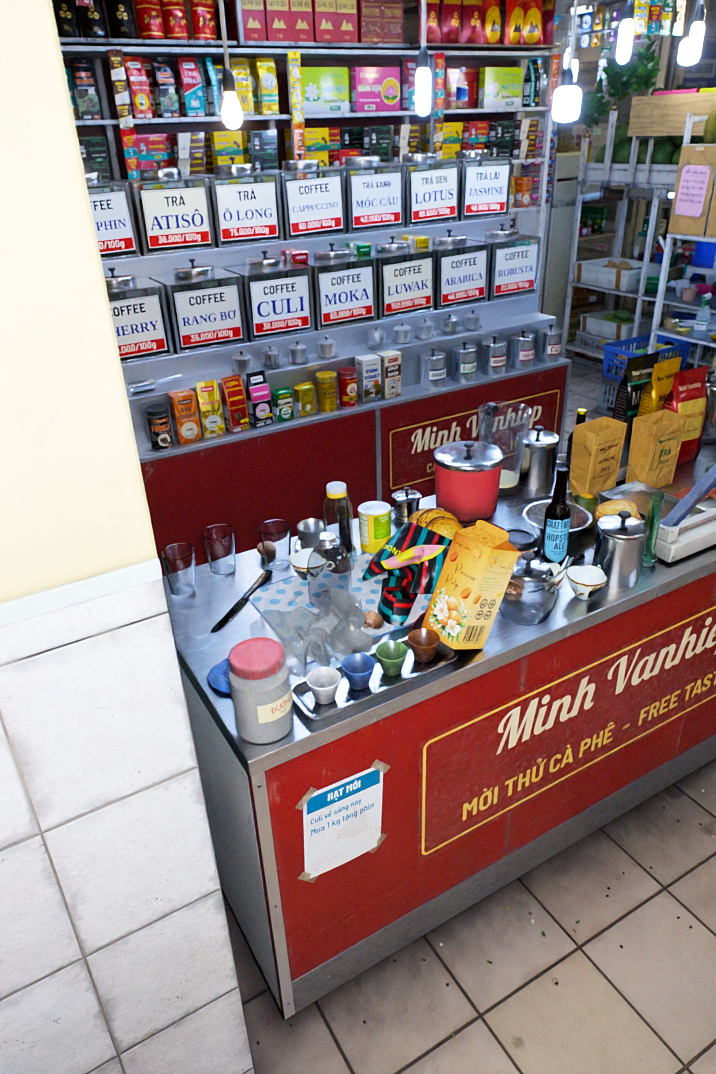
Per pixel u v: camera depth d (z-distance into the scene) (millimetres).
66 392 713
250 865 1451
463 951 1783
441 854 1640
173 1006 1165
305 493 3098
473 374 3315
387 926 1643
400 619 1477
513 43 4576
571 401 5209
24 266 652
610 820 1997
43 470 732
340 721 1254
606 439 1875
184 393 2713
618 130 5156
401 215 3367
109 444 755
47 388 703
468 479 1796
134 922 1045
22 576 765
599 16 6067
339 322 3155
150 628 862
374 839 1486
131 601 834
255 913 1547
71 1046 1083
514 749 1616
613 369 4812
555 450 1986
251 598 1589
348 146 4528
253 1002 1696
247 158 4260
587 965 1744
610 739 1818
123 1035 1132
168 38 3747
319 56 4197
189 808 1010
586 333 5879
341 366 3087
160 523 2815
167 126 4115
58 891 952
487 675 1458
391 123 4757
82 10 3523
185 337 2840
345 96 4224
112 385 732
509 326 3455
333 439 3059
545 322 3557
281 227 3104
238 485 2920
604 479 1941
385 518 1703
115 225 2782
